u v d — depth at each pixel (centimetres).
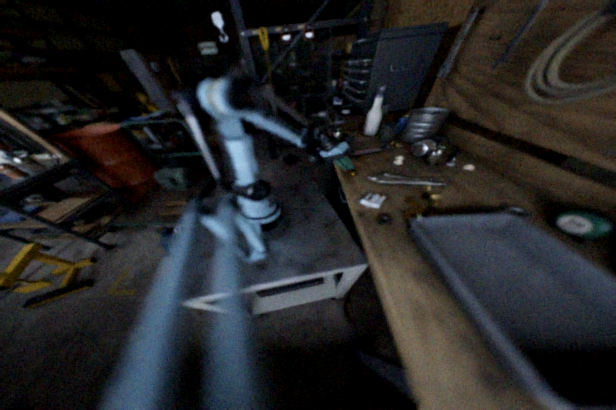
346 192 62.0
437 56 105.5
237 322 10.0
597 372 23.4
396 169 69.3
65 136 163.4
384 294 34.3
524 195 51.9
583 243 38.3
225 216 19.7
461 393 23.1
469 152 72.1
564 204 46.3
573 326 27.4
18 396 79.5
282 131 42.3
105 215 156.3
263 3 164.3
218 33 1185.5
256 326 93.8
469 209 48.0
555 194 47.9
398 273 36.4
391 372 38.2
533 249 36.8
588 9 40.5
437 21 103.8
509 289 32.2
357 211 52.1
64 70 507.8
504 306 30.1
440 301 31.7
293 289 86.0
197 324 96.8
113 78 713.2
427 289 33.5
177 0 834.9
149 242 148.1
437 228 44.1
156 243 146.5
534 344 26.1
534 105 51.0
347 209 125.9
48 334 98.6
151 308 105.4
